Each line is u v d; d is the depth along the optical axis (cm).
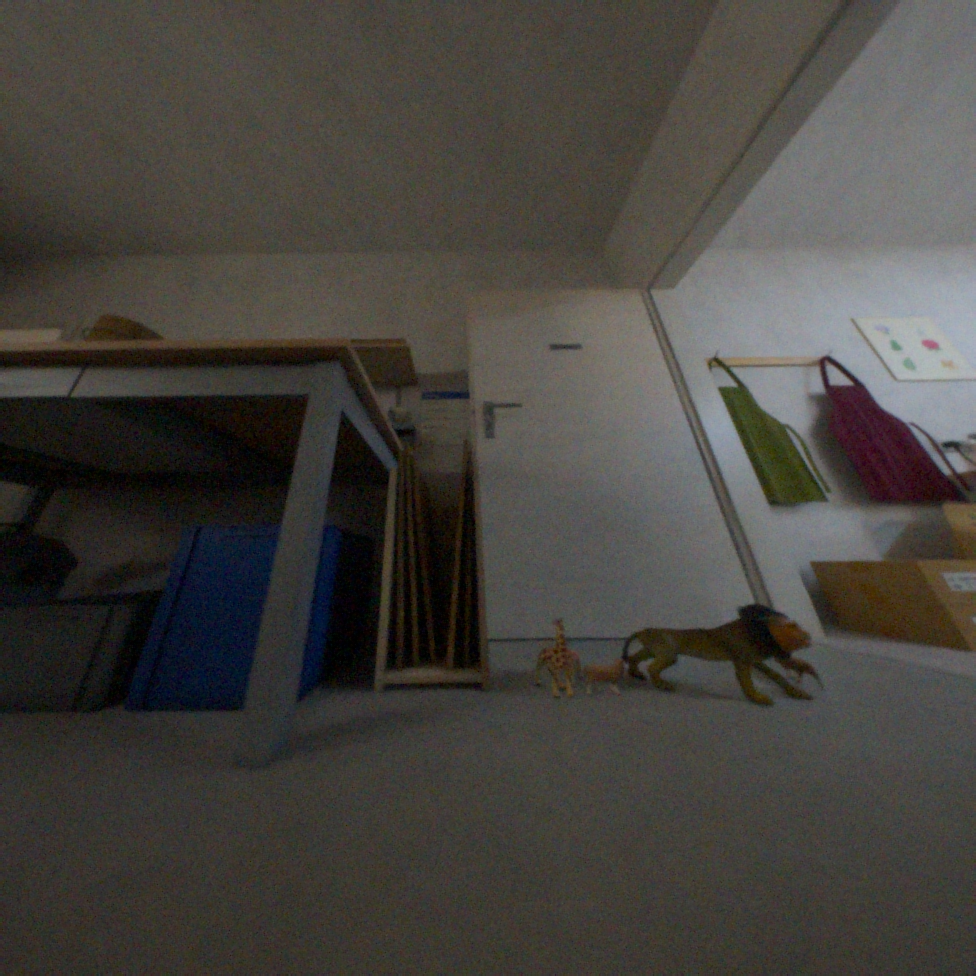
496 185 146.0
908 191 150.2
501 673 58.7
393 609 60.7
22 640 48.4
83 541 112.0
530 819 25.5
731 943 17.1
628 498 98.2
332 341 51.7
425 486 95.9
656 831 24.2
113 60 108.6
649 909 18.8
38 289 166.2
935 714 41.7
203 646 47.9
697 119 107.5
